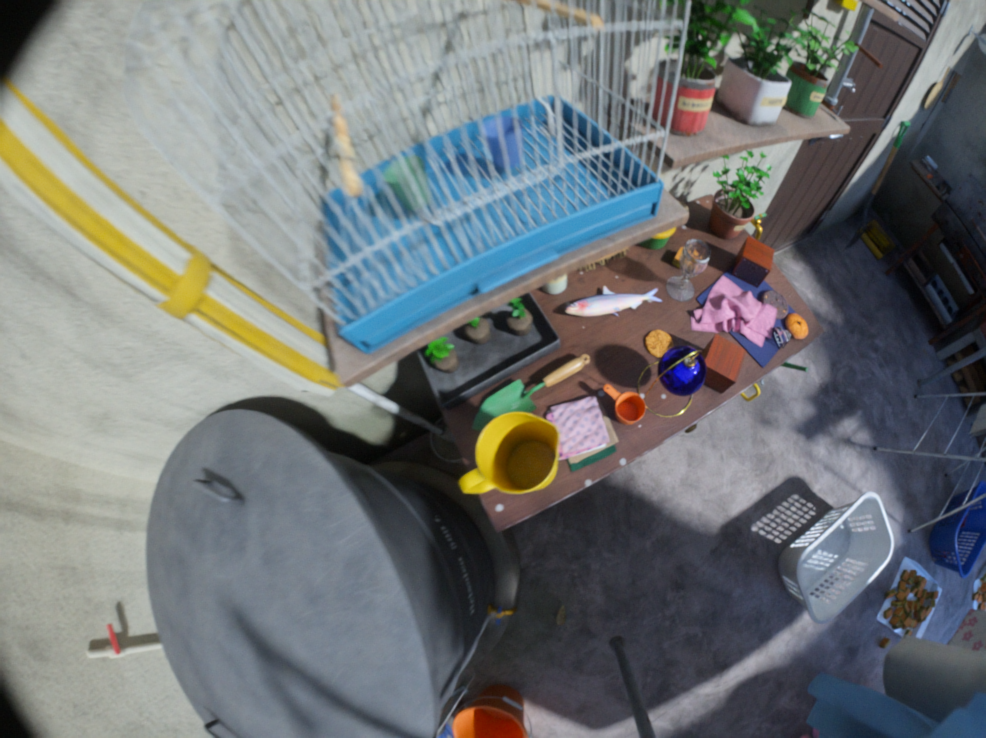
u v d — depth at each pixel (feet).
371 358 1.325
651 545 4.539
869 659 3.276
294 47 0.757
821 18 0.986
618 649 3.795
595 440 2.408
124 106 0.384
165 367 1.578
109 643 0.796
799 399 4.955
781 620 3.910
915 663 0.838
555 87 0.707
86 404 1.125
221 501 1.404
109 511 1.518
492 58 1.261
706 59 1.178
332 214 1.508
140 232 0.635
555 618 4.321
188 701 1.228
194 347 1.665
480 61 1.253
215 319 1.122
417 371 3.614
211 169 0.958
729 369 2.259
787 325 2.559
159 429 1.911
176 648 1.182
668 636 4.083
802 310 2.641
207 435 1.807
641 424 2.470
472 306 1.355
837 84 1.790
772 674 3.613
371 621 1.402
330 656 1.281
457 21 1.009
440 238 1.445
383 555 1.558
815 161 3.383
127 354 1.250
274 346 1.494
